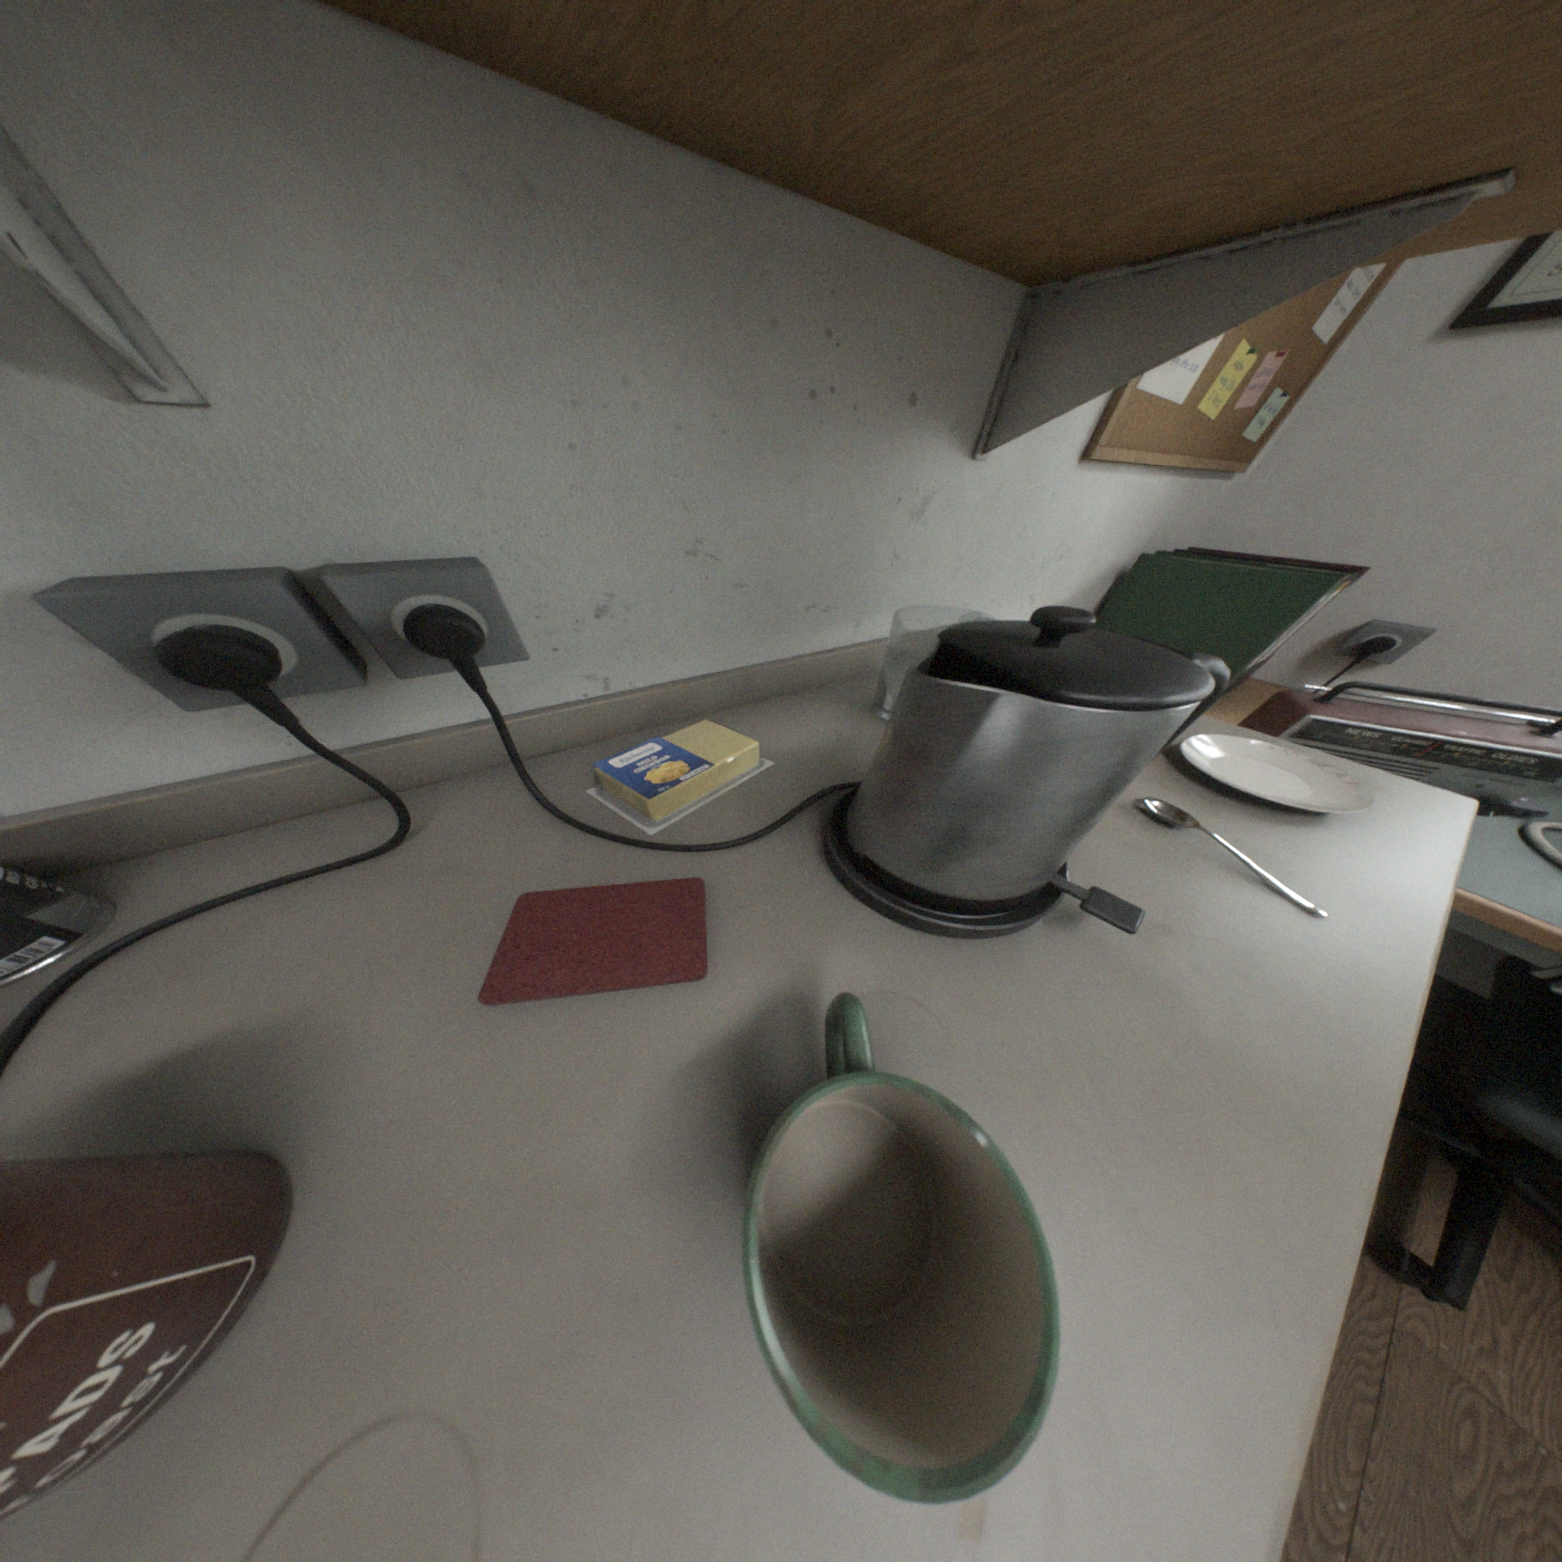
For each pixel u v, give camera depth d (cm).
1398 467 76.4
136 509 21.8
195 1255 13.4
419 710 35.4
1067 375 39.2
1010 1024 23.0
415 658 28.7
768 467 36.9
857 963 25.6
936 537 53.5
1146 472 68.5
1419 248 29.5
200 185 17.4
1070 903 29.7
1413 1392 57.4
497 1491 12.2
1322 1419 55.5
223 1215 14.5
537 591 34.0
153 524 22.3
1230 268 30.1
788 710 52.3
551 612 35.6
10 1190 11.0
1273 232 27.7
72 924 24.5
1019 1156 18.5
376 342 22.1
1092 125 20.3
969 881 24.4
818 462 38.9
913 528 50.4
